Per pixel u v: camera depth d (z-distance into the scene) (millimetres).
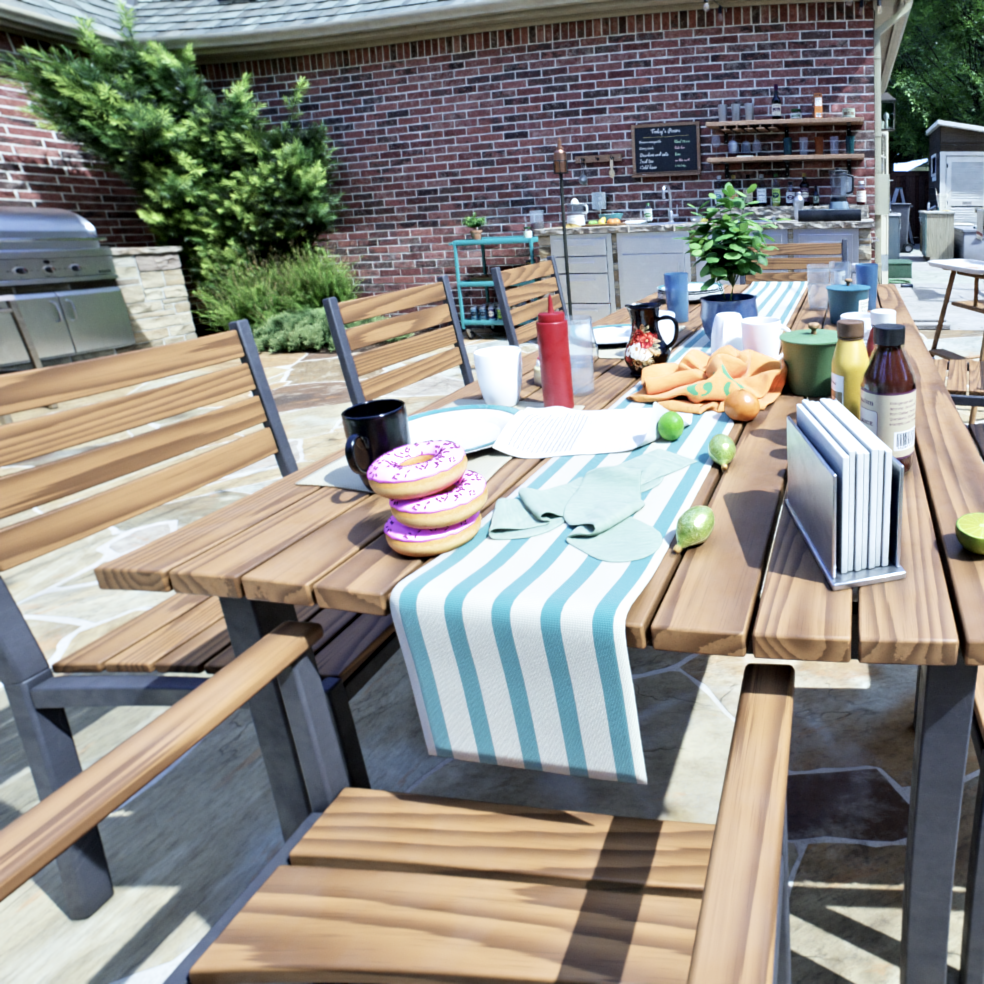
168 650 881
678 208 5398
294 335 4911
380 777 1121
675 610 554
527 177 5478
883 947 844
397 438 771
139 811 1076
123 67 4834
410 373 1798
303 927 533
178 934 897
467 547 650
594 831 615
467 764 1157
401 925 529
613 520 694
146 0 5700
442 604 544
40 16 4688
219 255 5262
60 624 1585
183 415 3330
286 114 5606
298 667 609
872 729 1260
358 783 847
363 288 5592
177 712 512
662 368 1262
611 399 1193
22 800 1122
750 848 399
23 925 938
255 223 5218
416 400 3612
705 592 582
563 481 823
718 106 5035
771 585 593
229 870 970
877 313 967
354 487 786
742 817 423
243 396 3699
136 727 1250
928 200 15624
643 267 4813
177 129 4780
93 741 1225
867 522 592
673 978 488
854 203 5228
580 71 5228
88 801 442
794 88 5078
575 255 4851
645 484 811
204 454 1101
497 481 823
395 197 5660
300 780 723
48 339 4338
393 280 5848
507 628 537
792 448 708
